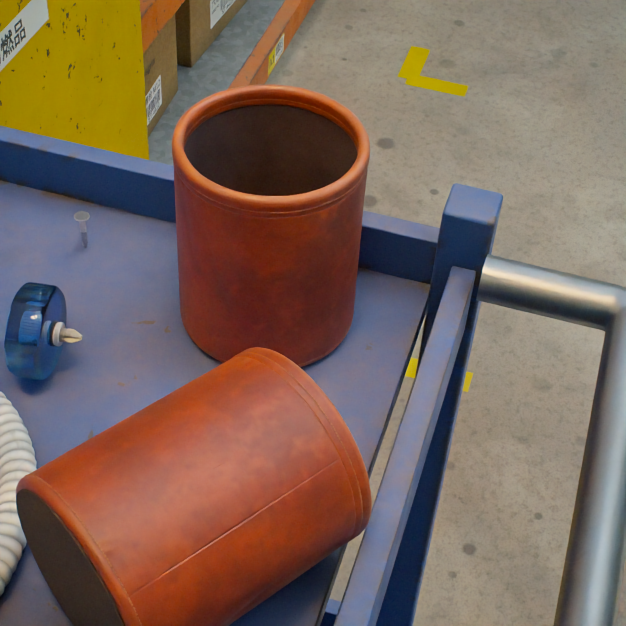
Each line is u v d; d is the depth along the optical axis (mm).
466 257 555
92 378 533
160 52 1842
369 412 528
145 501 386
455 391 619
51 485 390
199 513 390
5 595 452
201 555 388
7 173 625
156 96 1868
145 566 379
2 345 545
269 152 548
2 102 1076
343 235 499
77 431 511
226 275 501
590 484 448
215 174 544
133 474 392
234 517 395
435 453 658
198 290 520
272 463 405
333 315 531
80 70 1224
